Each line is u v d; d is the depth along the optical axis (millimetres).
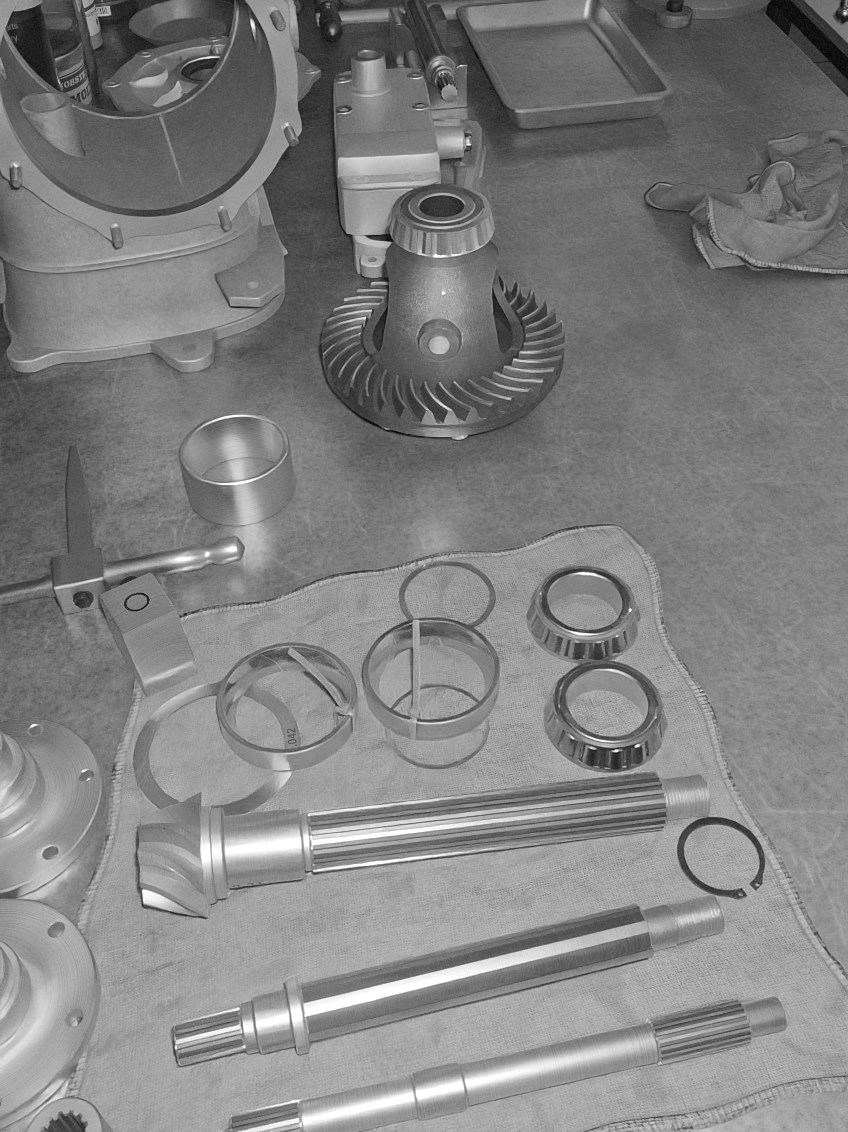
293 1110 475
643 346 885
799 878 565
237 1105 494
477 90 1220
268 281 863
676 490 767
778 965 532
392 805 558
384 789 603
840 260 965
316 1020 496
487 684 644
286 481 753
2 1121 485
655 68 1180
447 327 735
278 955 541
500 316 827
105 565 700
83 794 596
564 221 1022
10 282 871
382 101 1029
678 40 1304
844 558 719
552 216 1029
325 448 806
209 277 873
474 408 746
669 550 728
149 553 735
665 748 620
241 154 837
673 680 652
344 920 553
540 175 1084
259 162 812
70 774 605
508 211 1037
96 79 1242
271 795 602
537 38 1307
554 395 843
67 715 645
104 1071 505
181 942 547
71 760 612
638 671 634
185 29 1323
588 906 556
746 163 1092
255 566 725
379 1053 508
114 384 864
